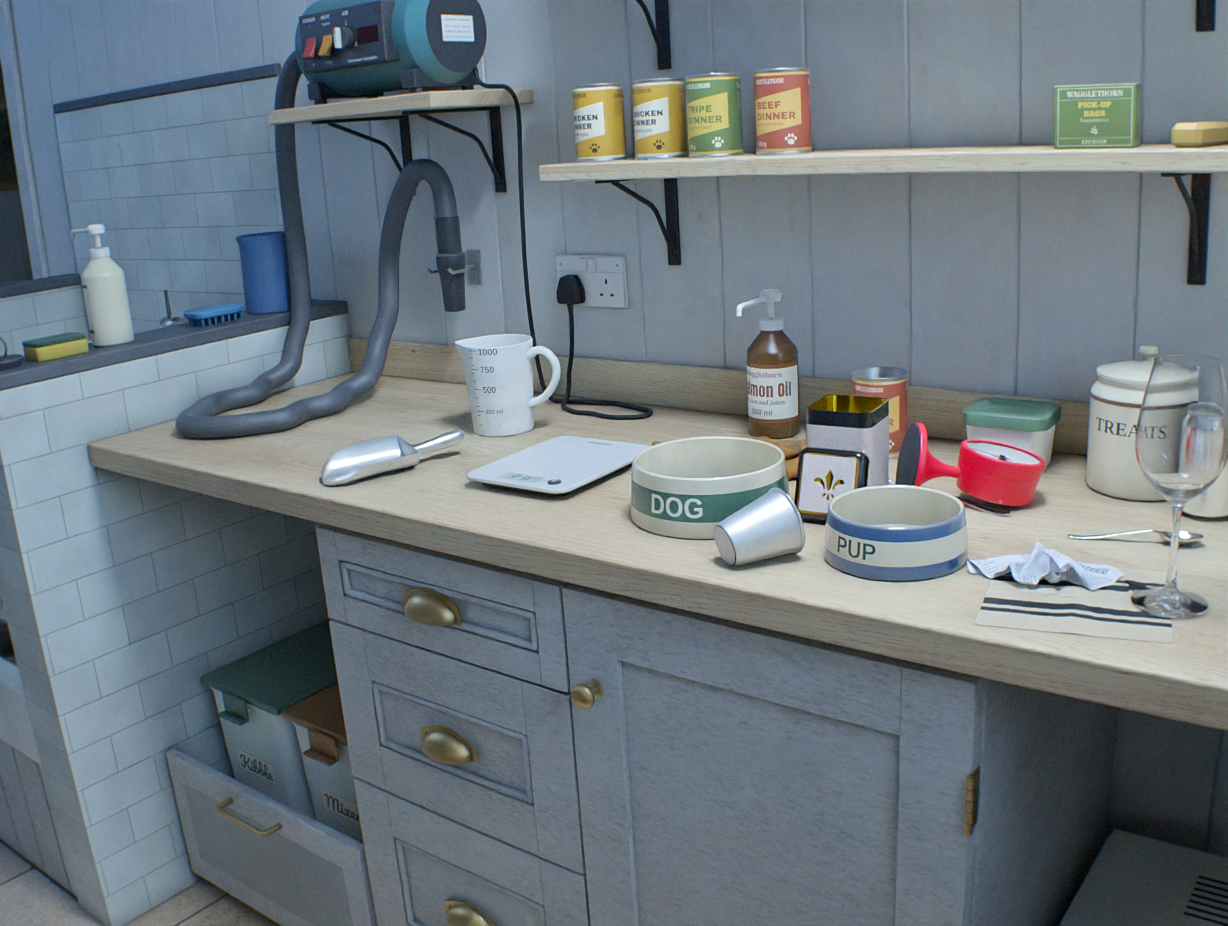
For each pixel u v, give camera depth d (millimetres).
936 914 1150
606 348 1973
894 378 1523
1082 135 1264
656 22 1745
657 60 1769
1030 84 1443
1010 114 1469
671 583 1213
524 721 1457
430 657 1539
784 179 1691
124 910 2072
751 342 1797
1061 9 1395
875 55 1558
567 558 1295
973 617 1054
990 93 1478
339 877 1835
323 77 1949
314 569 2359
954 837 1115
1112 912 1368
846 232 1653
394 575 1545
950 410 1611
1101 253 1444
